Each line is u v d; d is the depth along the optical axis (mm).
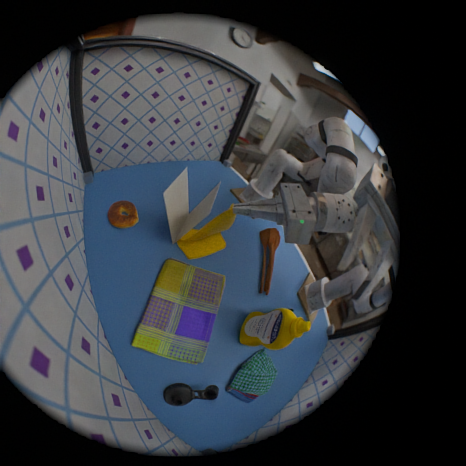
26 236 90
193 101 378
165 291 293
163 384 174
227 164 704
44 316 79
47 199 152
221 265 369
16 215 73
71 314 139
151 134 465
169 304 279
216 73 259
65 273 172
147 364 199
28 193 97
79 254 266
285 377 167
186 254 361
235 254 397
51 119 118
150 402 135
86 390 56
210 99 382
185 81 285
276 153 347
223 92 353
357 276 137
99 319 235
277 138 1664
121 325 240
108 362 155
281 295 342
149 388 161
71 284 180
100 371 113
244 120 484
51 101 88
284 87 684
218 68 235
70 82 116
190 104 389
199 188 540
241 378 174
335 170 111
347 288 169
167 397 140
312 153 1287
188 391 155
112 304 261
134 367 189
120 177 496
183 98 356
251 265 386
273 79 644
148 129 439
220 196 539
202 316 274
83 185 420
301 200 168
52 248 150
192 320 265
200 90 334
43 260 118
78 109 217
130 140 450
